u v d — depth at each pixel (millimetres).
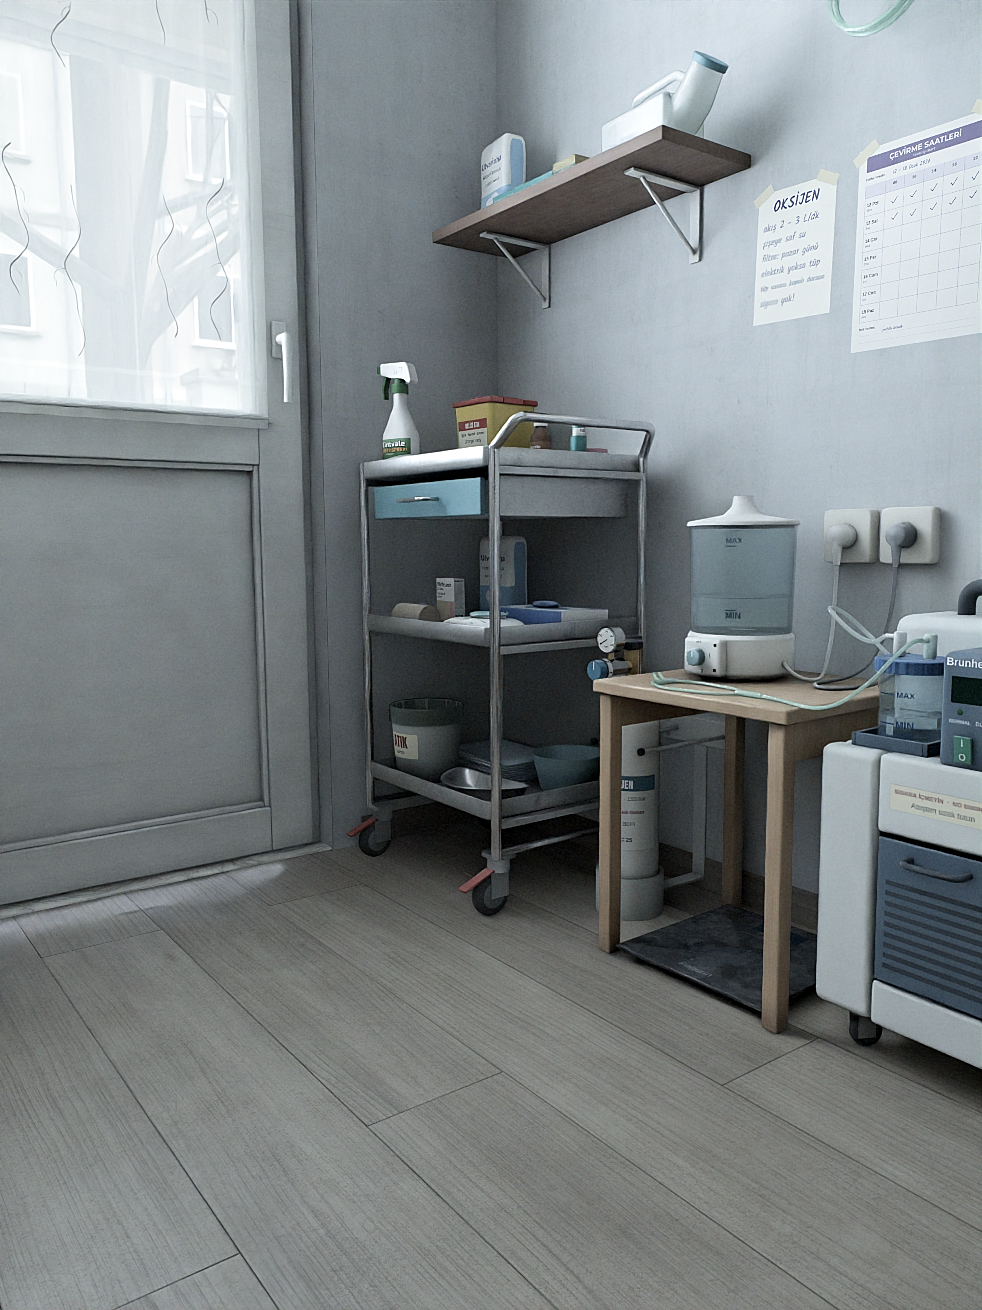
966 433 1403
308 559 2090
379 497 1959
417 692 2214
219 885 1906
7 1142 1092
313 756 2137
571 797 1830
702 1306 851
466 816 2318
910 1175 1024
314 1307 853
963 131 1375
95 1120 1132
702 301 1771
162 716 1939
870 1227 947
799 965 1478
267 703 2044
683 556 1851
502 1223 956
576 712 2132
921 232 1434
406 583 2173
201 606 1966
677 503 1854
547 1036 1316
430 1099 1170
